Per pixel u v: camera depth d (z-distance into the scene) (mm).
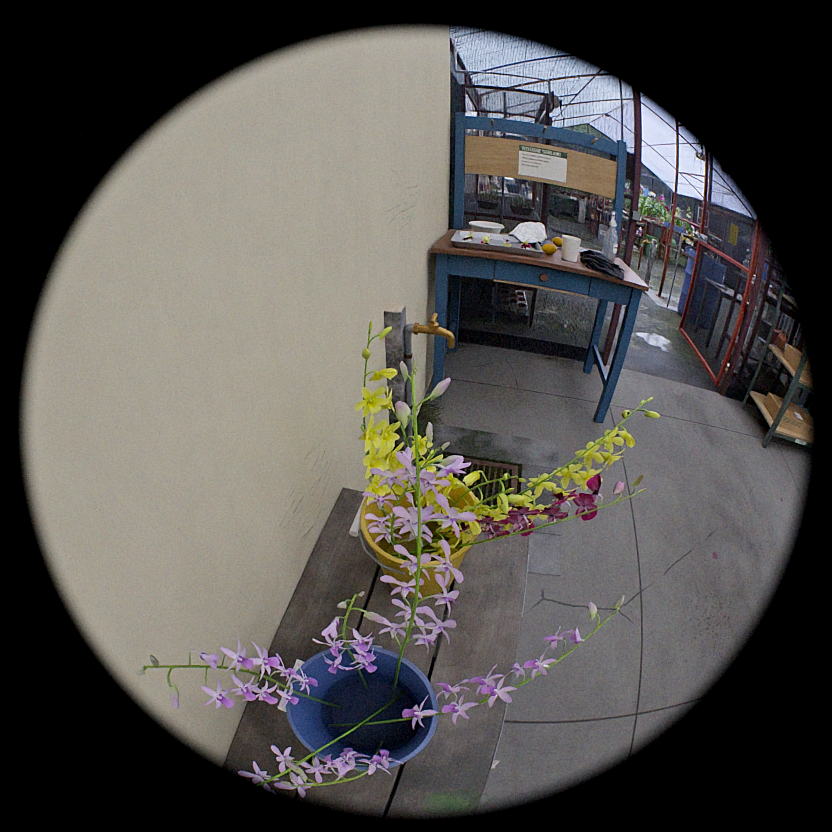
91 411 208
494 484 1384
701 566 993
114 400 235
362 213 695
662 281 3332
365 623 606
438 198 1399
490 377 1949
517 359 2103
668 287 3915
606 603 964
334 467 808
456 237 1445
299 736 292
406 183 934
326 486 776
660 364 2159
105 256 184
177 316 300
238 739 373
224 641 414
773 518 1067
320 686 418
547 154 1302
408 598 650
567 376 1977
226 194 309
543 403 1778
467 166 1454
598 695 716
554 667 820
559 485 1369
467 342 2238
